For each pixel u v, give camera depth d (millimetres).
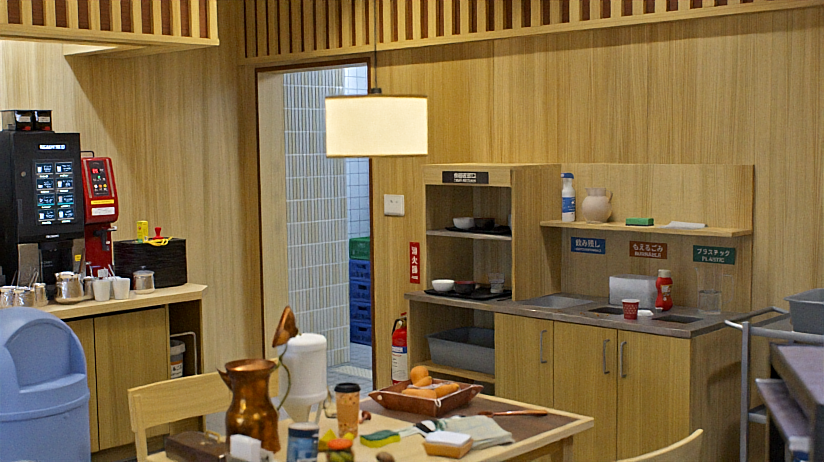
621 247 4808
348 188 8118
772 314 4331
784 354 2619
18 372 3349
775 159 4270
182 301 5286
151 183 6293
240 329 6855
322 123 7095
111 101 6062
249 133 6786
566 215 4874
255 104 6695
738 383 4338
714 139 4456
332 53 6048
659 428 4136
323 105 7088
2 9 4525
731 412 4305
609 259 4860
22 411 3288
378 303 6036
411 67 5700
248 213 6850
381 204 5954
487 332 5315
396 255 5899
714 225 4466
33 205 5017
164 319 5243
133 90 6166
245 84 6773
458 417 3158
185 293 5293
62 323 3507
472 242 5447
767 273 4333
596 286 4923
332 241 7222
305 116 6977
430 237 5201
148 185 6278
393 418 3268
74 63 5877
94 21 4852
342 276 7311
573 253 5003
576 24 4829
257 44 6586
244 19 6662
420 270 5773
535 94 5115
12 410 3277
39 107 5737
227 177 6708
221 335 6743
